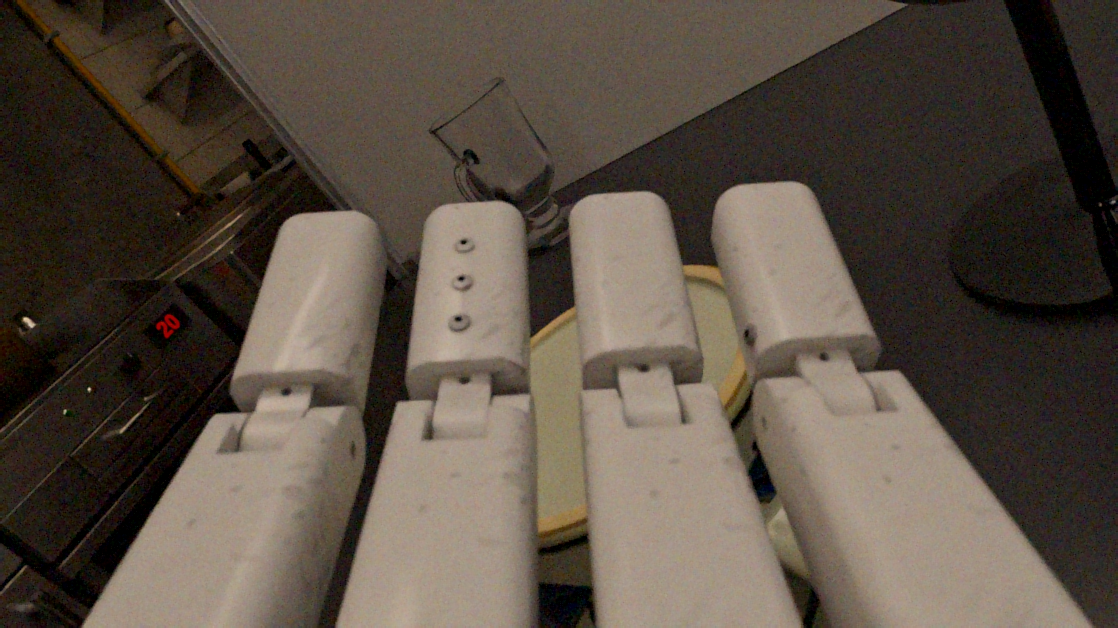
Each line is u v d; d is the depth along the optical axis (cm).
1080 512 21.8
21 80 219.2
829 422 7.1
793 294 8.6
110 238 224.4
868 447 6.7
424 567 5.8
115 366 137.3
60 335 171.2
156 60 261.8
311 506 6.8
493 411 7.5
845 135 49.6
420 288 9.1
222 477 6.9
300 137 81.1
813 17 63.4
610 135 73.7
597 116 72.9
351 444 8.1
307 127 81.0
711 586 5.5
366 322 9.2
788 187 9.9
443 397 8.1
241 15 75.1
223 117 277.5
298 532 6.5
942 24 54.4
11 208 204.1
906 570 5.5
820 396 7.4
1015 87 41.9
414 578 5.7
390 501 6.5
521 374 8.4
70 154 223.5
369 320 9.4
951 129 42.4
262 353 8.4
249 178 257.7
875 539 5.8
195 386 148.9
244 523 6.4
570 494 17.6
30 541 116.8
